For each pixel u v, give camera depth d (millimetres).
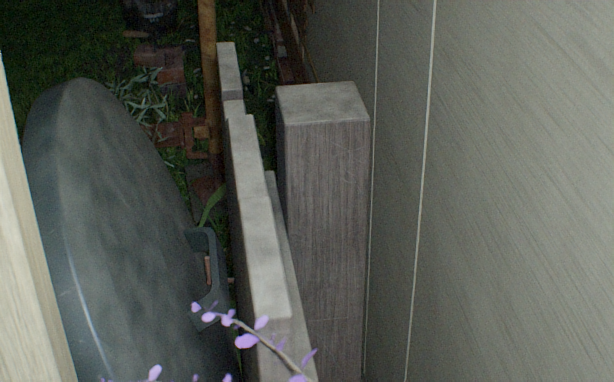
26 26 3775
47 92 763
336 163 724
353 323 834
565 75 702
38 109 724
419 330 1338
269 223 441
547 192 768
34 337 486
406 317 1427
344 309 821
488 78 903
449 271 1132
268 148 2803
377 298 1683
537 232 802
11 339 484
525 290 847
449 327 1155
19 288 463
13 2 4000
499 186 902
